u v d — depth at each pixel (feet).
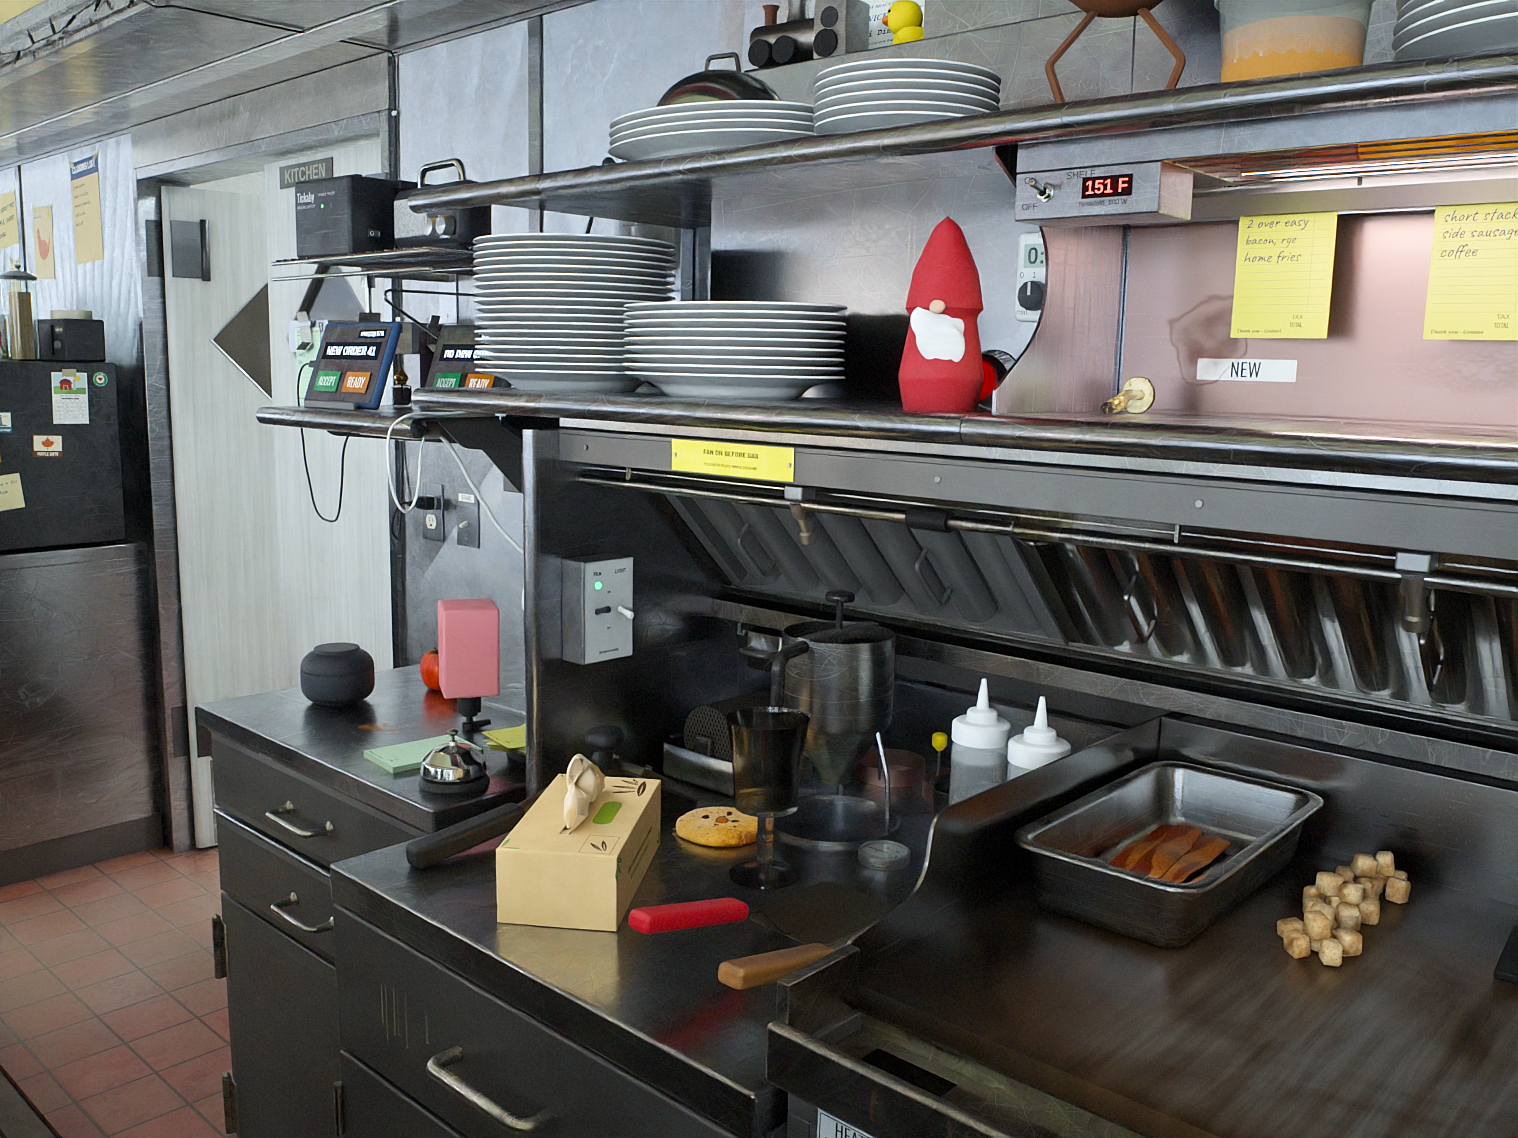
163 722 11.653
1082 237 3.895
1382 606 3.490
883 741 5.749
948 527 3.788
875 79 3.835
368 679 6.284
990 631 4.673
